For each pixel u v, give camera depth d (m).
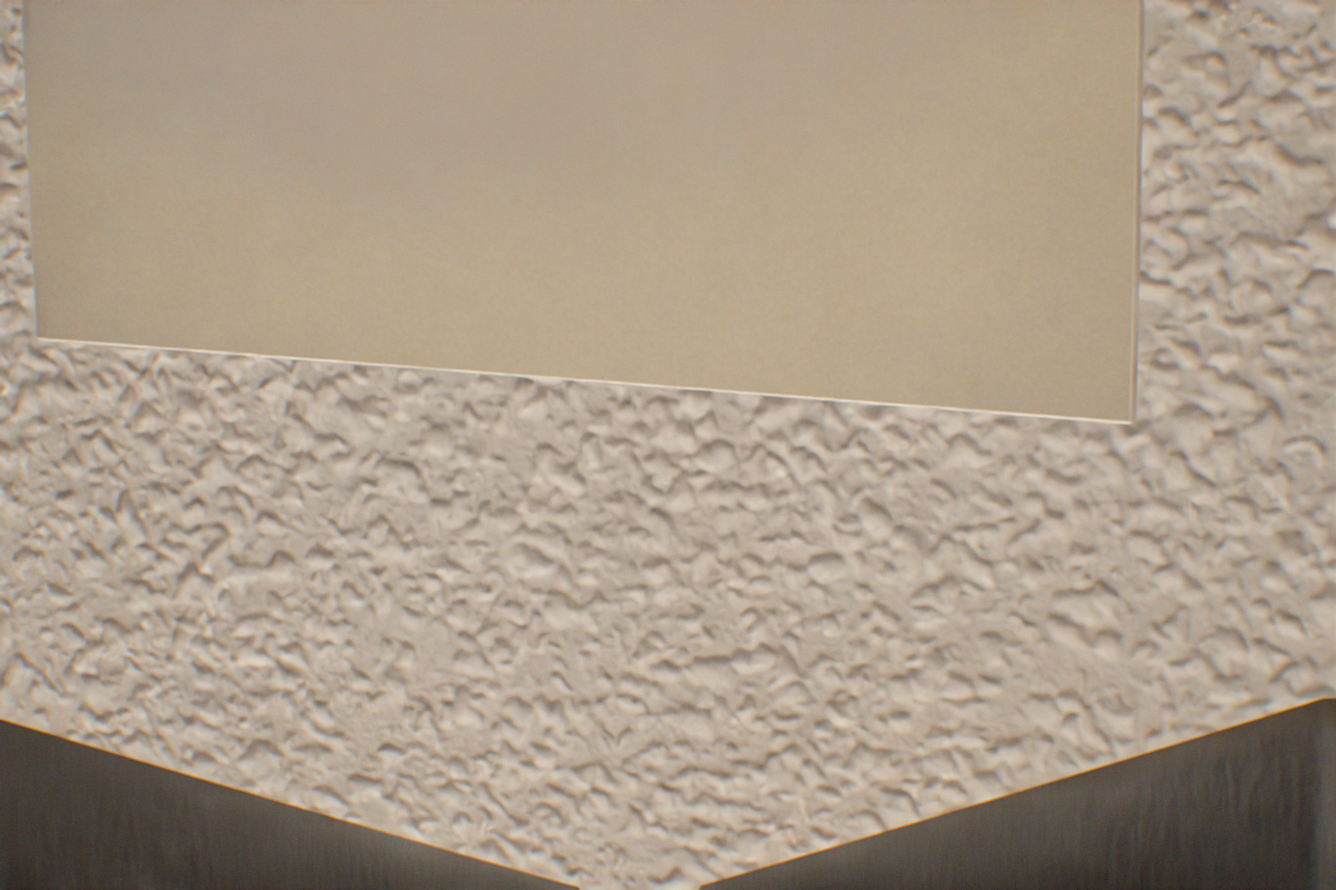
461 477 0.640
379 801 0.666
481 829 0.657
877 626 0.609
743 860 0.632
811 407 0.605
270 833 0.064
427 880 0.080
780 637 0.618
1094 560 0.588
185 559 0.673
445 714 0.654
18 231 0.672
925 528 0.600
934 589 0.602
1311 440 0.565
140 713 0.687
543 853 0.652
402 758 0.661
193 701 0.680
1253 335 0.565
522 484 0.634
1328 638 0.572
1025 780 0.603
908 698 0.610
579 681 0.639
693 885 0.639
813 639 0.615
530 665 0.643
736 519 0.616
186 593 0.674
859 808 0.619
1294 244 0.559
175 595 0.676
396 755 0.661
